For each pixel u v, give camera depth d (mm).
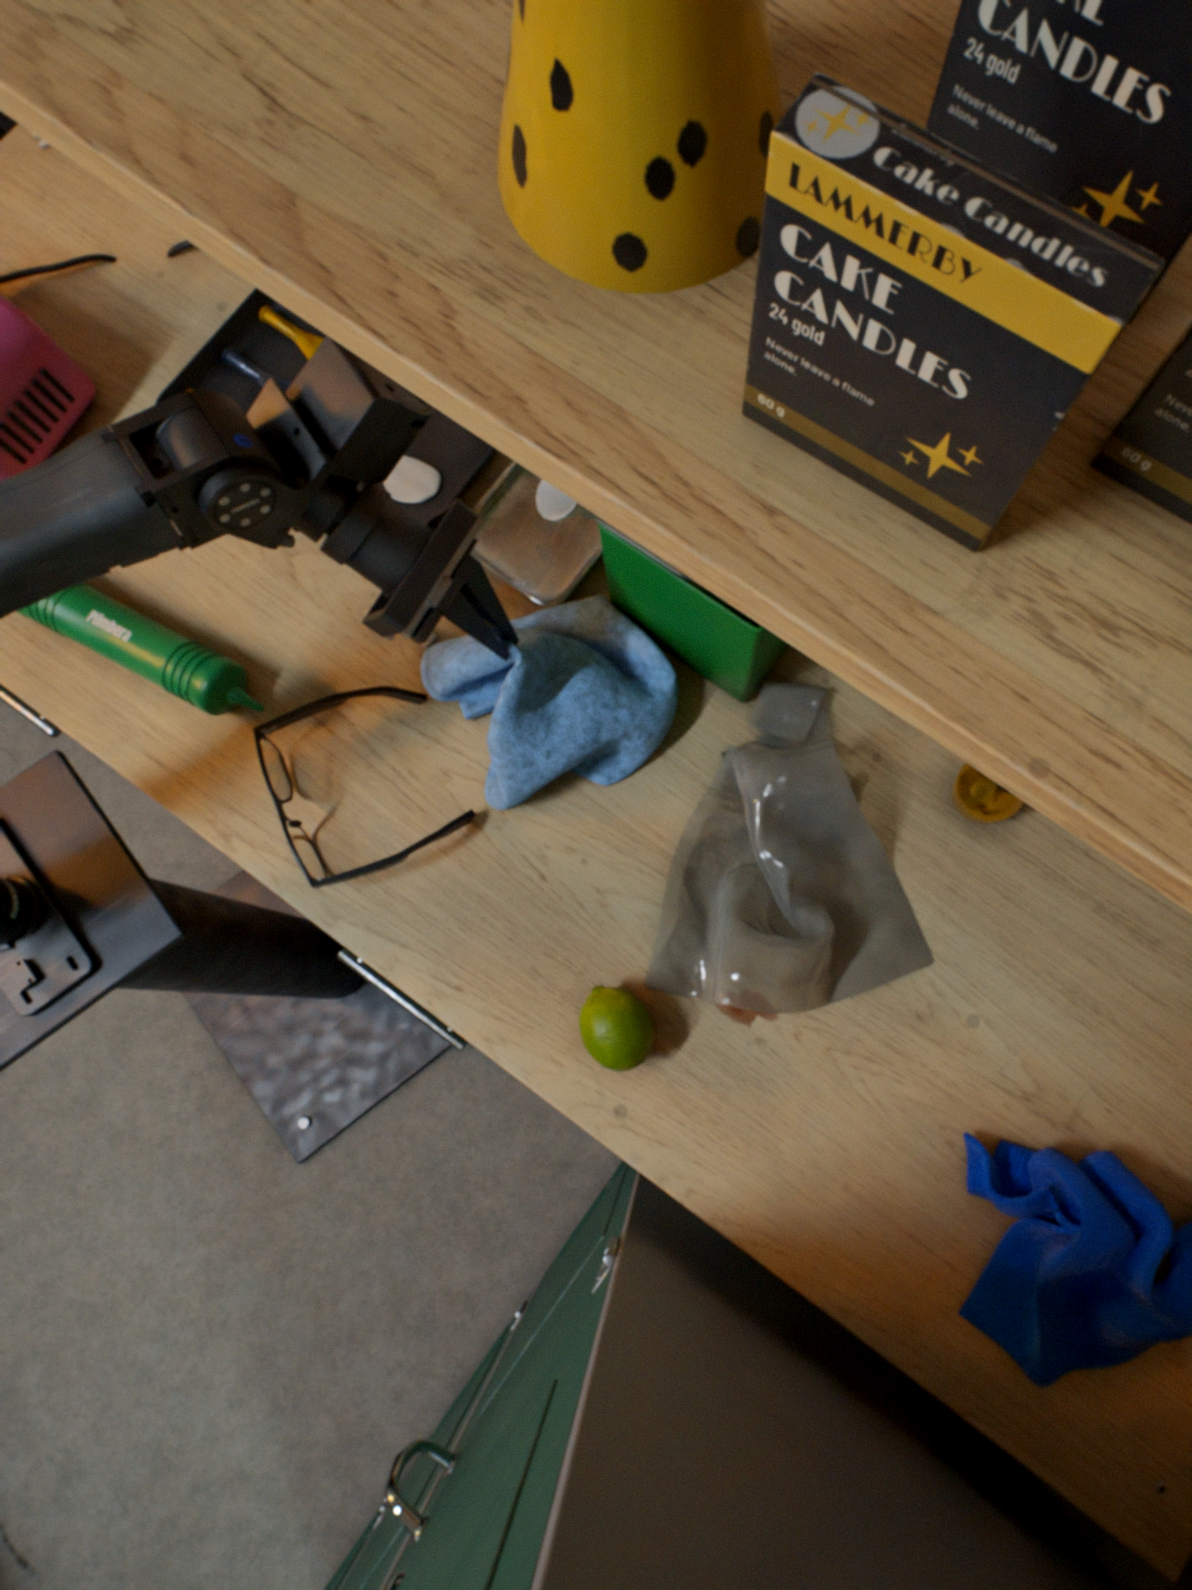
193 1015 1664
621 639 805
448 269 317
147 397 892
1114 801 280
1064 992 781
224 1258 1585
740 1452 474
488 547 857
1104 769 282
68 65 332
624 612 818
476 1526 453
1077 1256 669
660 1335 557
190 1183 1608
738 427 305
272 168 324
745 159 291
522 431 305
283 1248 1588
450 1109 1631
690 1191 751
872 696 304
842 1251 742
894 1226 746
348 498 612
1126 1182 700
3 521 501
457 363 310
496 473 876
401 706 832
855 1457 596
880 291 227
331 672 838
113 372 897
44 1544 1505
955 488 273
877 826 809
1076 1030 775
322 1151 1618
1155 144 262
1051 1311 712
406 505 865
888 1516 538
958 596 293
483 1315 1566
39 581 519
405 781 818
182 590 854
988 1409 720
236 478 525
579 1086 768
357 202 322
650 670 809
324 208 321
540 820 811
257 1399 1543
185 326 907
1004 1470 869
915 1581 478
